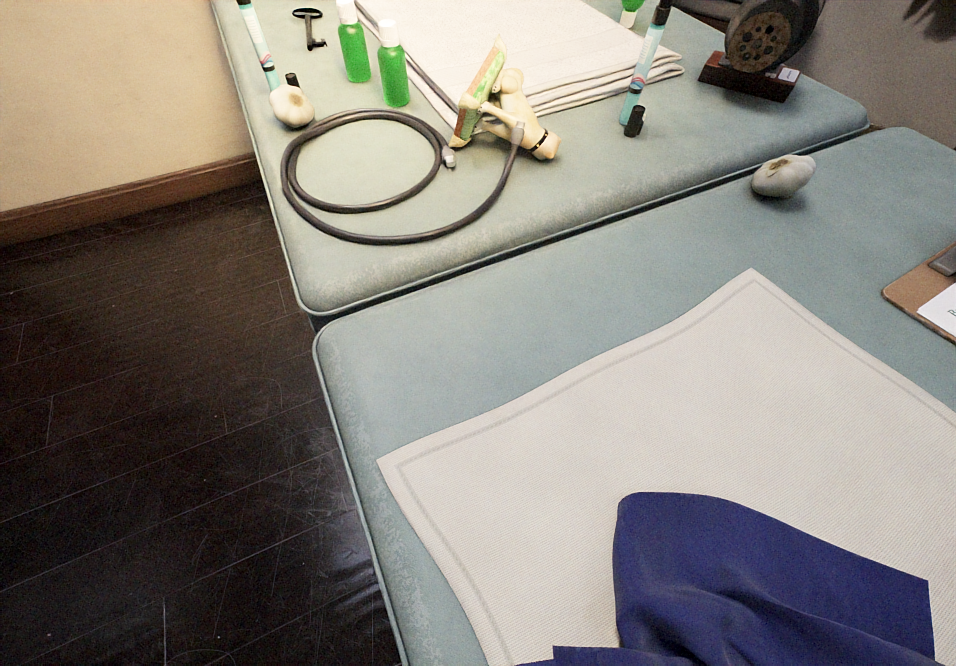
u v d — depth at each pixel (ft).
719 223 1.285
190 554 2.892
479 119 1.446
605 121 1.610
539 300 1.123
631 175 1.421
